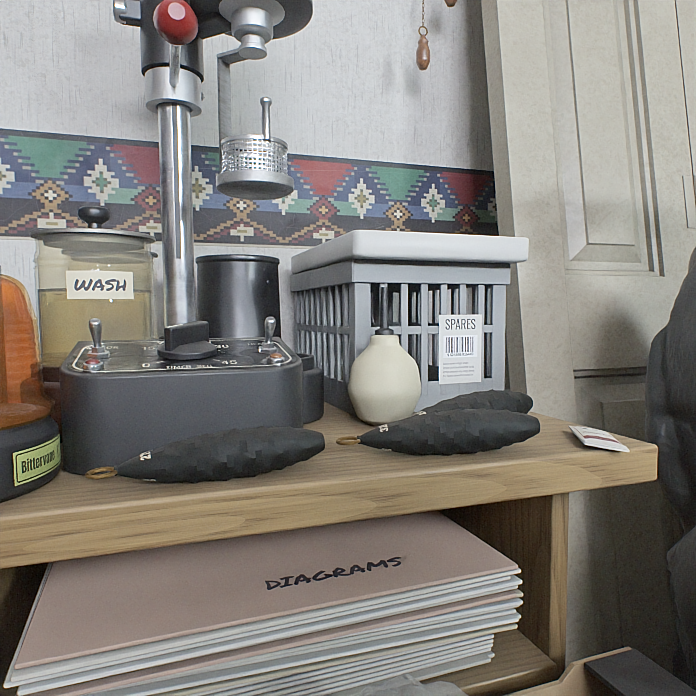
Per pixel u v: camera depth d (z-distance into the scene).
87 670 0.340
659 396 0.525
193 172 0.716
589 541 0.686
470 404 0.429
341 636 0.406
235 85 0.726
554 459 0.378
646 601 0.690
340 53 0.768
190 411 0.352
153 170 0.701
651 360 0.534
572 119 0.725
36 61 0.652
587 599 0.660
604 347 0.700
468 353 0.563
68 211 0.673
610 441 0.395
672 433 0.516
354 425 0.485
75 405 0.336
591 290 0.702
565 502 0.470
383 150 0.798
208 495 0.305
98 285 0.433
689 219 0.764
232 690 0.394
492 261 0.548
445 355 0.554
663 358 0.525
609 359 0.701
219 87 0.518
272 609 0.386
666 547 0.719
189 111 0.551
